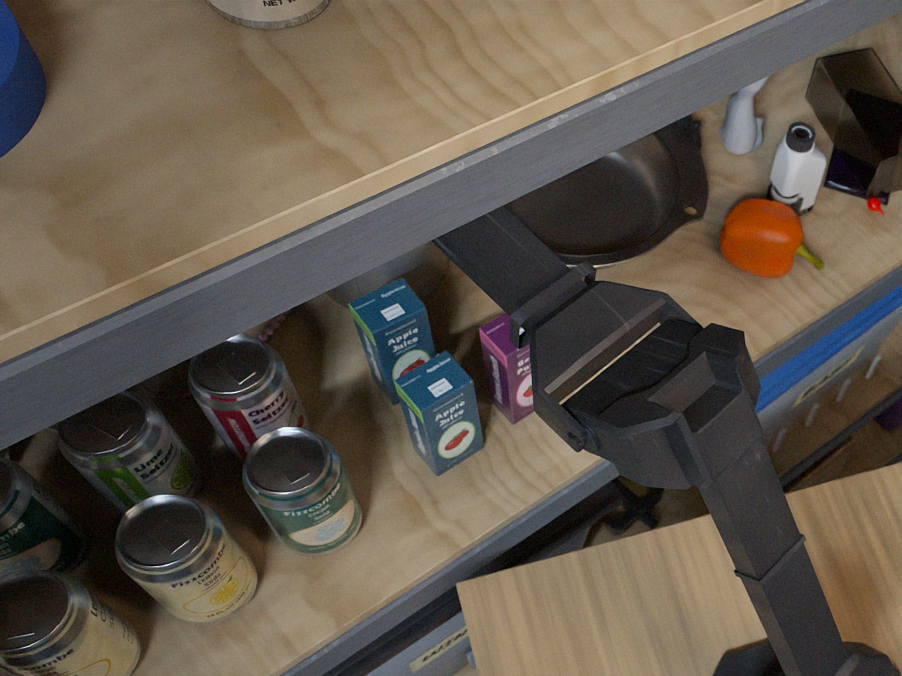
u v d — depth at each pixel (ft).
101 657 2.293
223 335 1.518
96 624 2.237
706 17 1.820
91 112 1.449
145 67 1.505
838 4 2.034
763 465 1.893
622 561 2.901
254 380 2.485
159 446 2.420
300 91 1.547
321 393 2.919
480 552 2.878
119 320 1.367
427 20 1.671
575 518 3.403
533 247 1.931
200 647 2.535
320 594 2.658
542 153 1.727
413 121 1.567
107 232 1.367
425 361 2.882
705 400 1.811
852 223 3.667
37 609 2.142
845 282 3.533
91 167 1.408
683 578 2.917
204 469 2.744
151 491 2.493
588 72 1.695
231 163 1.460
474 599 2.759
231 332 1.526
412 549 2.766
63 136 1.421
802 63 4.002
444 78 1.621
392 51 1.623
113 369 1.417
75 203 1.377
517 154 1.683
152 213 1.395
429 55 1.636
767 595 2.002
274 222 1.441
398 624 3.109
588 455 3.011
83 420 2.348
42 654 2.130
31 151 1.399
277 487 2.374
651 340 1.927
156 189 1.414
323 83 1.563
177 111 1.481
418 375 2.590
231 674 2.522
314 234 1.498
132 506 2.274
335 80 1.571
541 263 1.922
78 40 1.501
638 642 2.802
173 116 1.476
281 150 1.489
